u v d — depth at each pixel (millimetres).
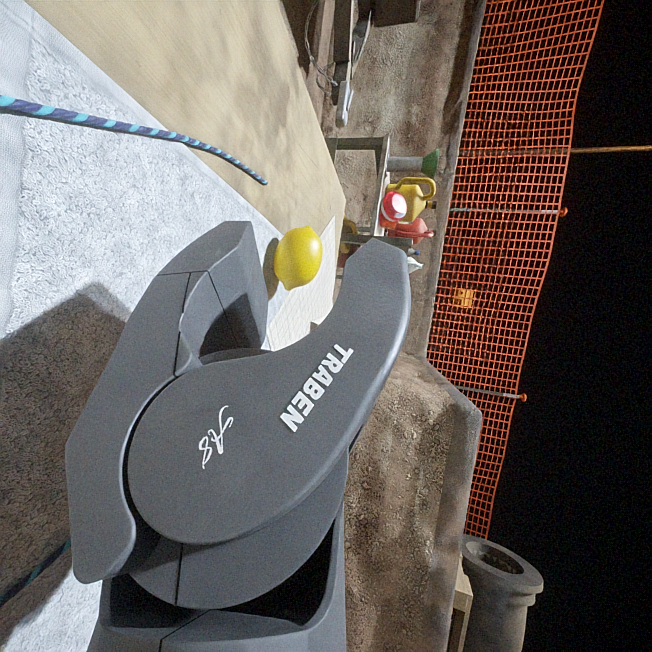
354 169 3021
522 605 1394
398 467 1171
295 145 361
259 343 169
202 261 108
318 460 68
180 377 79
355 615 1227
